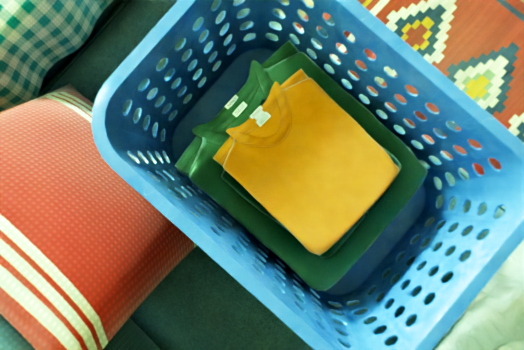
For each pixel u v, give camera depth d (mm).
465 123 627
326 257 718
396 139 764
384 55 635
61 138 679
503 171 641
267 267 695
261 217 758
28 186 594
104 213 634
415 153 802
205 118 863
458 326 771
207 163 767
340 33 669
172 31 619
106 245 613
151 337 837
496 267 593
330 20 1317
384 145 764
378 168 698
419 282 690
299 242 755
